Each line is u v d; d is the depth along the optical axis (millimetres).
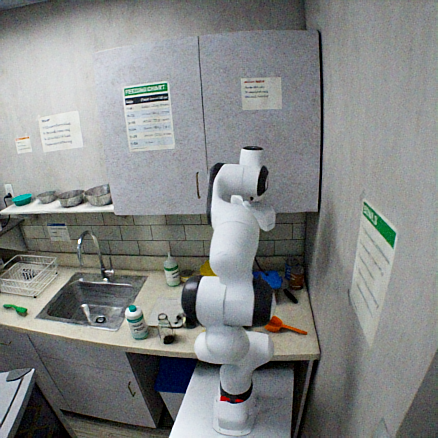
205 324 658
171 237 1699
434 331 347
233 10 1223
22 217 1776
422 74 363
